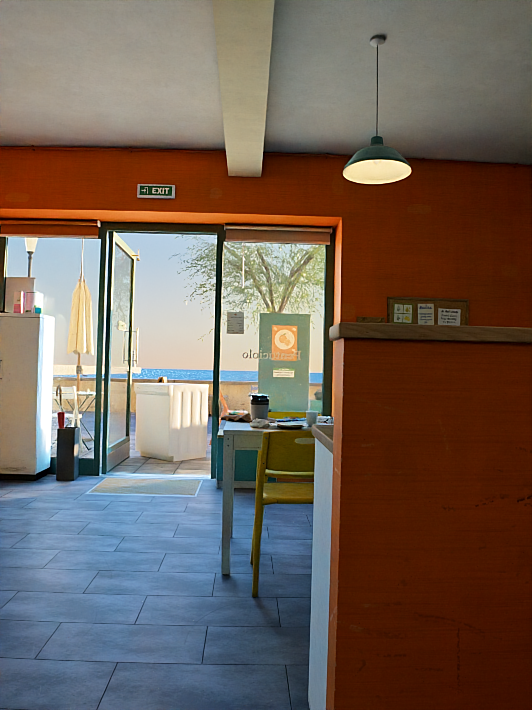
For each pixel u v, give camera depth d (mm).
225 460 2797
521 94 3801
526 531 1069
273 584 2683
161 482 5042
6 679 1759
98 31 3203
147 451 6407
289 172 5018
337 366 1133
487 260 5054
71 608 2332
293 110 4189
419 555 1061
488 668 1059
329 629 1135
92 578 2684
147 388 6402
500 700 1058
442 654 1057
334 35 3208
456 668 1057
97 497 4393
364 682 1051
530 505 1071
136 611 2330
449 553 1063
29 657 1908
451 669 1057
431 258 5038
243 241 5322
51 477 5121
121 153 4975
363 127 4449
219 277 5363
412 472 1065
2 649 1952
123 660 1921
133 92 3949
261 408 3066
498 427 1073
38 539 3262
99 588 2563
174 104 4129
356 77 3678
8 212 5050
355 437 1063
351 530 1058
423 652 1056
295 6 2950
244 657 1972
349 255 5015
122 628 2168
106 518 3785
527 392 1077
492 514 1068
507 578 1065
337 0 2888
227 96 3517
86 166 4962
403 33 3161
